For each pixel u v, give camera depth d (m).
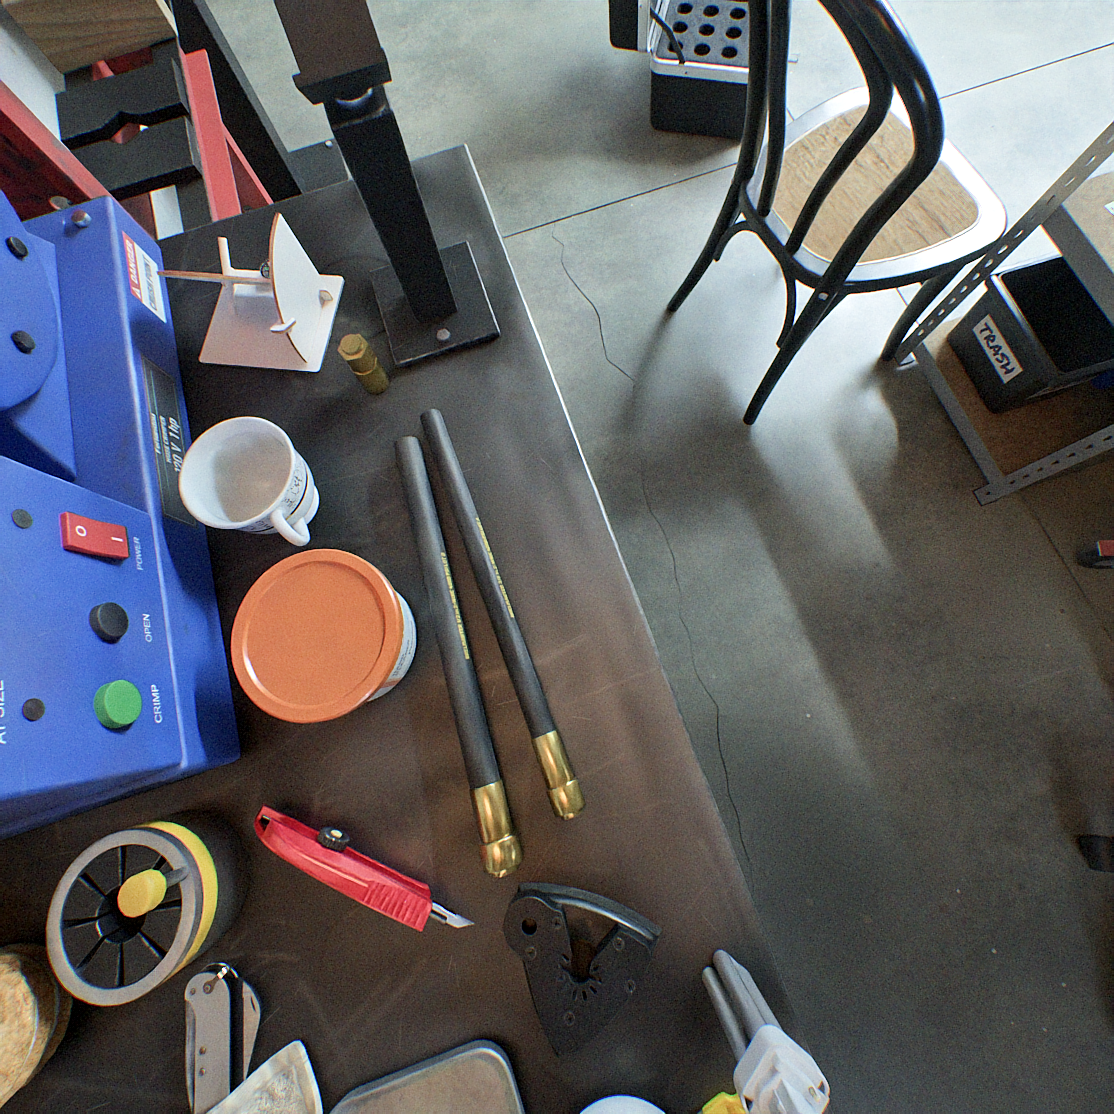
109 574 0.335
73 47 0.847
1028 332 1.116
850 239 0.908
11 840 0.411
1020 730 1.196
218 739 0.383
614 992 0.340
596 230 1.614
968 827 1.155
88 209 0.470
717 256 1.283
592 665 0.417
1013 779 1.173
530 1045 0.357
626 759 0.398
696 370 1.474
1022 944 1.096
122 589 0.341
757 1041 0.268
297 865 0.358
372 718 0.417
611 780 0.395
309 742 0.415
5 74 1.002
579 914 0.364
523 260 1.603
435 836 0.393
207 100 0.976
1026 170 1.573
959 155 1.081
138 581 0.357
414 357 0.489
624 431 1.441
